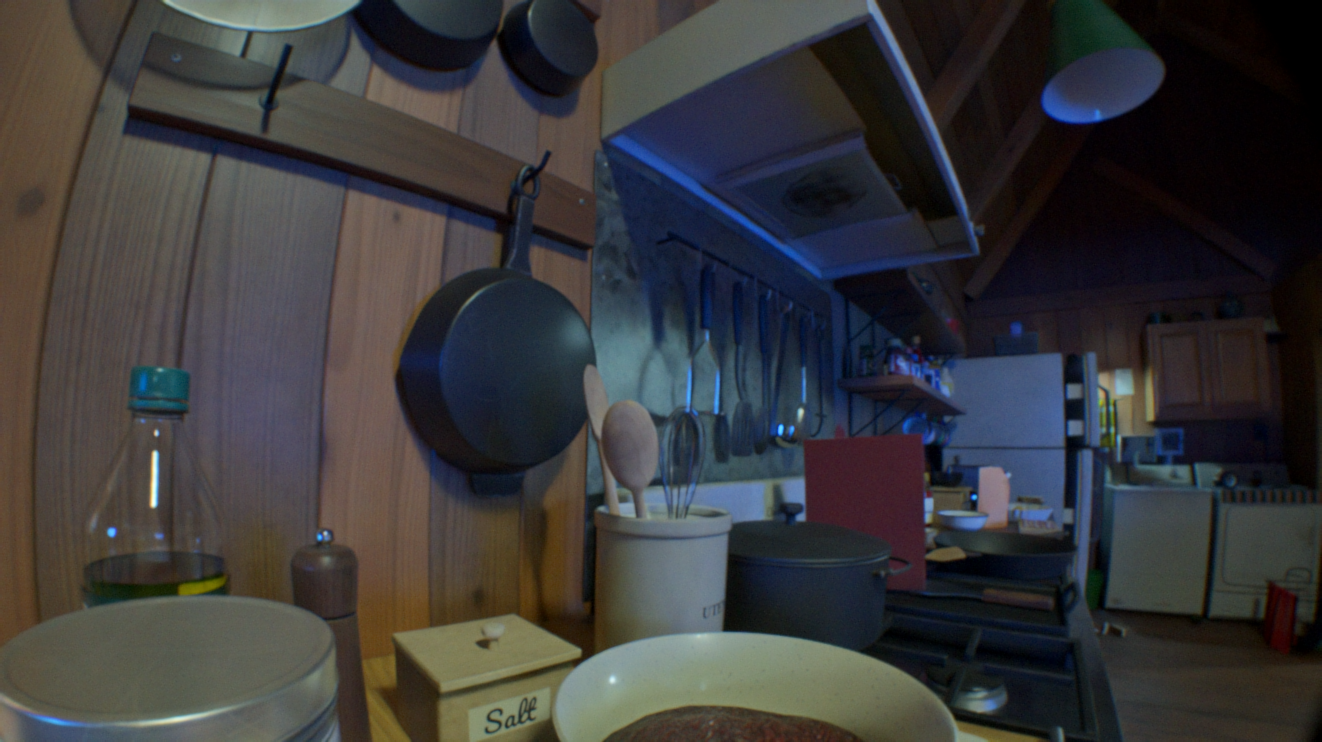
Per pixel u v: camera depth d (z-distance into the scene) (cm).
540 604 67.5
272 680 13.5
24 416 29.8
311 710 14.2
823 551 54.8
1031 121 256.9
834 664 32.4
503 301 55.2
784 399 117.7
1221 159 238.9
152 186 36.4
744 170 86.8
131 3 32.2
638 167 83.5
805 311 128.6
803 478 107.8
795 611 53.4
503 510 63.9
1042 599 60.9
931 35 177.4
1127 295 306.4
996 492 138.1
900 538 77.6
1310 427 182.0
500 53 63.4
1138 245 298.5
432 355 51.2
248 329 43.5
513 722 34.7
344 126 47.0
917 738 23.6
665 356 86.0
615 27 80.6
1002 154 274.2
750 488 90.0
